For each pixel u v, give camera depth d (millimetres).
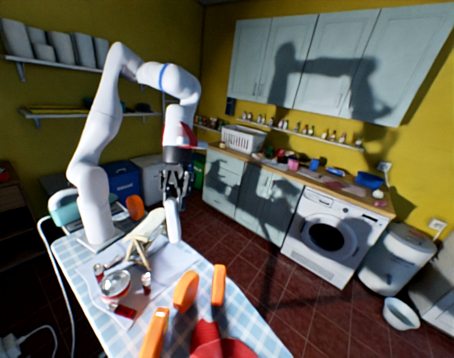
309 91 1578
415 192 1580
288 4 1754
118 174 1826
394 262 1478
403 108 1262
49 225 1803
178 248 755
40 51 1206
